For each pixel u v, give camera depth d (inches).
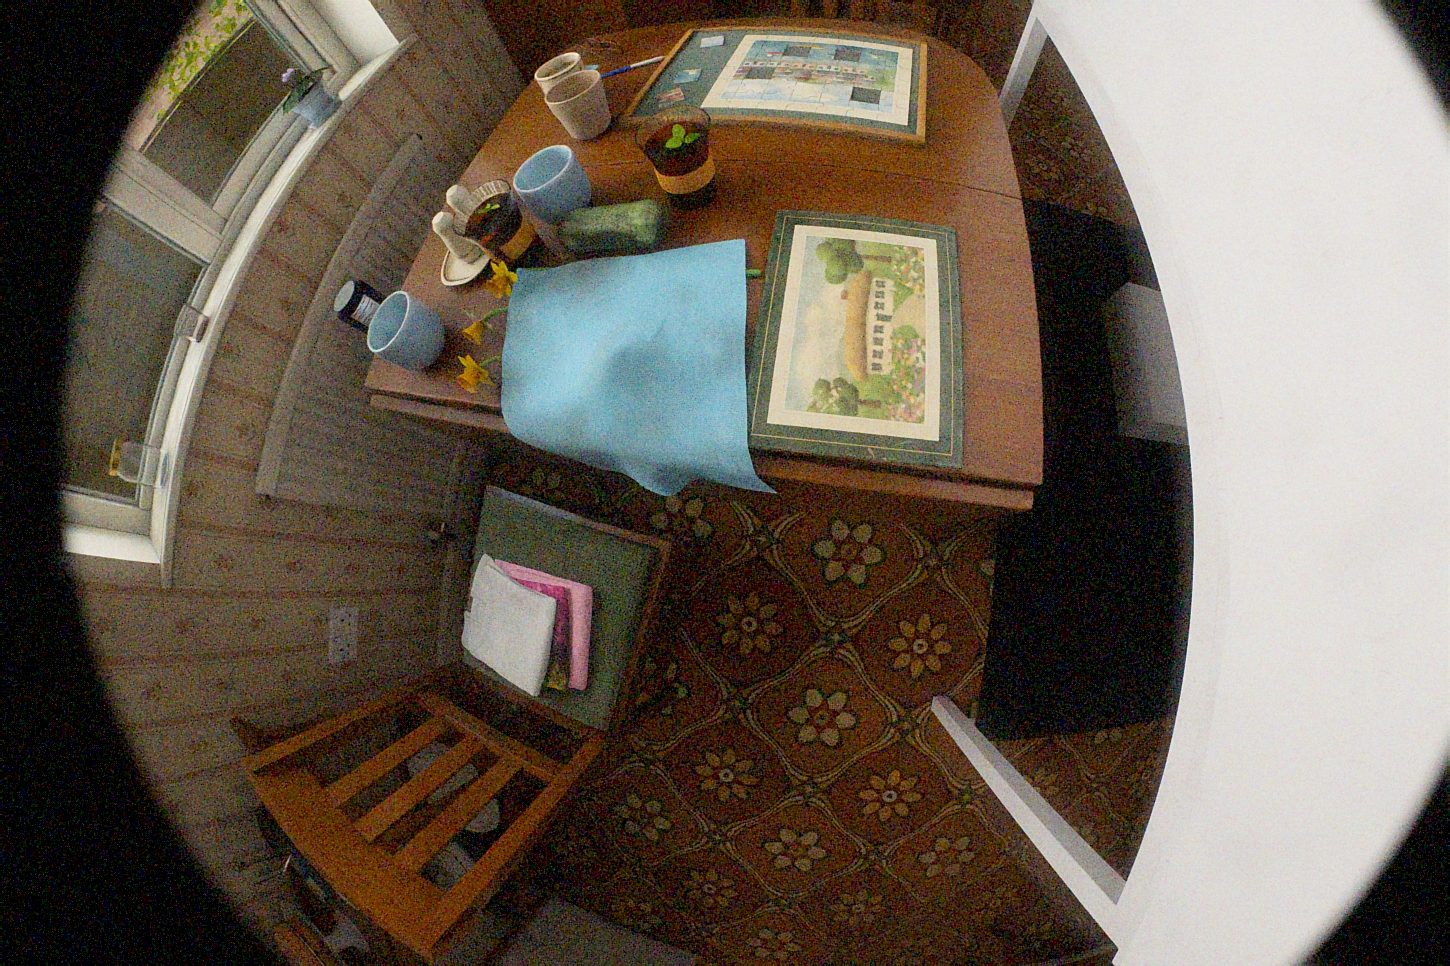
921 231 17.56
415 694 19.04
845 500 21.00
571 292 17.66
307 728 17.44
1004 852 32.65
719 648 40.82
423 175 26.77
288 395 18.67
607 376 15.14
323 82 14.18
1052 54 65.14
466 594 42.78
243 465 15.94
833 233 17.66
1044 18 19.38
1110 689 29.29
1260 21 4.55
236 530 15.10
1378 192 3.16
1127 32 11.32
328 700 21.50
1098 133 57.52
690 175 16.27
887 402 15.71
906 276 16.99
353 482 25.83
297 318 19.52
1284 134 5.67
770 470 16.41
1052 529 33.35
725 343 16.12
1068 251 40.13
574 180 16.70
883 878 32.95
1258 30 4.83
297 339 18.87
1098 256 39.94
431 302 18.55
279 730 14.82
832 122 19.21
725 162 19.39
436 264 19.25
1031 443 15.29
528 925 23.15
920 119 19.17
